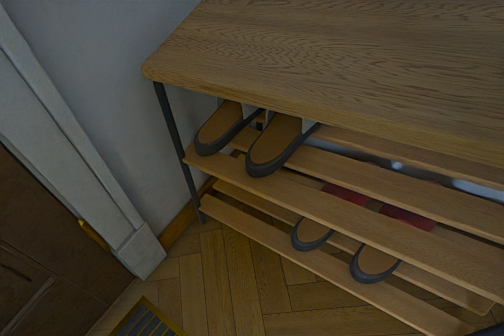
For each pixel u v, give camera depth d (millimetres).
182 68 427
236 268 786
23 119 418
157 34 500
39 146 455
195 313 781
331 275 606
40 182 545
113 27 446
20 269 600
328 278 607
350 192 577
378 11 329
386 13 323
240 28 412
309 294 691
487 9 279
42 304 682
